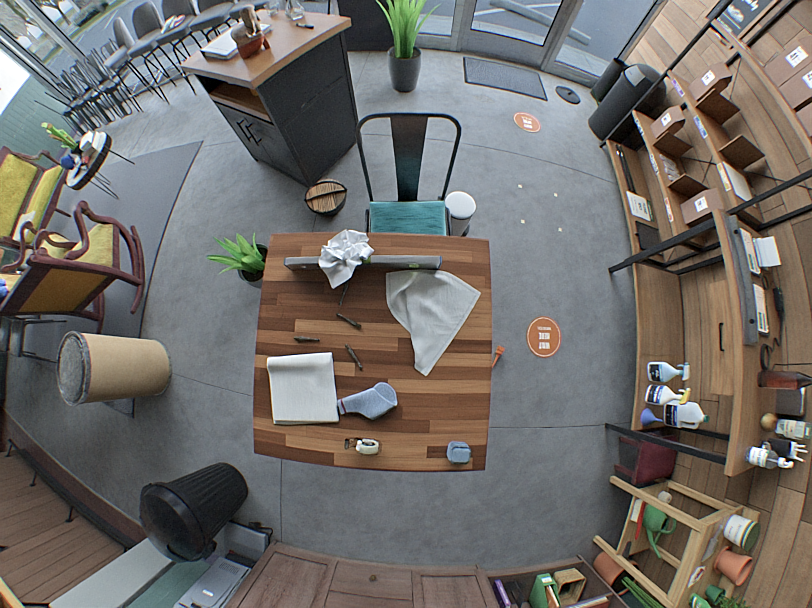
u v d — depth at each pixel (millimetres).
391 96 1770
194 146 1705
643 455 1074
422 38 1812
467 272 738
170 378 1388
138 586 686
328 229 1558
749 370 530
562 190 1629
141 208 1608
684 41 778
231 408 1372
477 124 1720
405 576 1075
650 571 867
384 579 1038
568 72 1815
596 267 1532
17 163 982
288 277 733
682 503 894
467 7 1423
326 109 1164
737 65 511
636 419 1122
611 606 721
